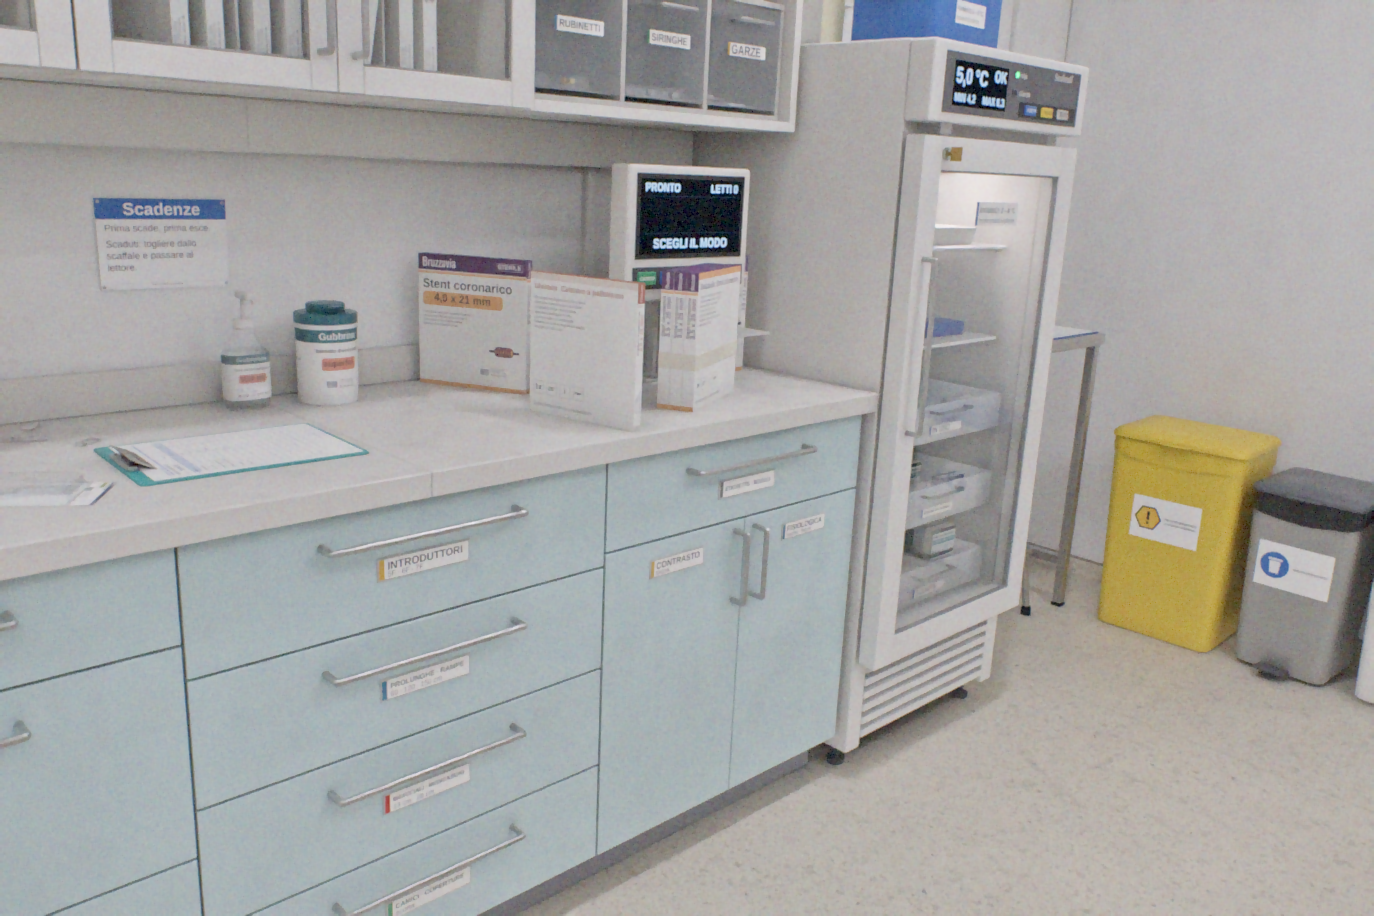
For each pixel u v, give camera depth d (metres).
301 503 1.451
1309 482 3.101
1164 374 3.625
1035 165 2.447
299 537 1.485
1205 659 3.259
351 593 1.559
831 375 2.391
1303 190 3.253
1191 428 3.352
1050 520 3.997
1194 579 3.272
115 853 1.401
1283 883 2.215
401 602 1.620
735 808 2.389
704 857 2.214
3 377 1.733
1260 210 3.345
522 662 1.808
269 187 1.959
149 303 1.861
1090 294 3.768
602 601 1.913
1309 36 3.185
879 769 2.573
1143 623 3.408
